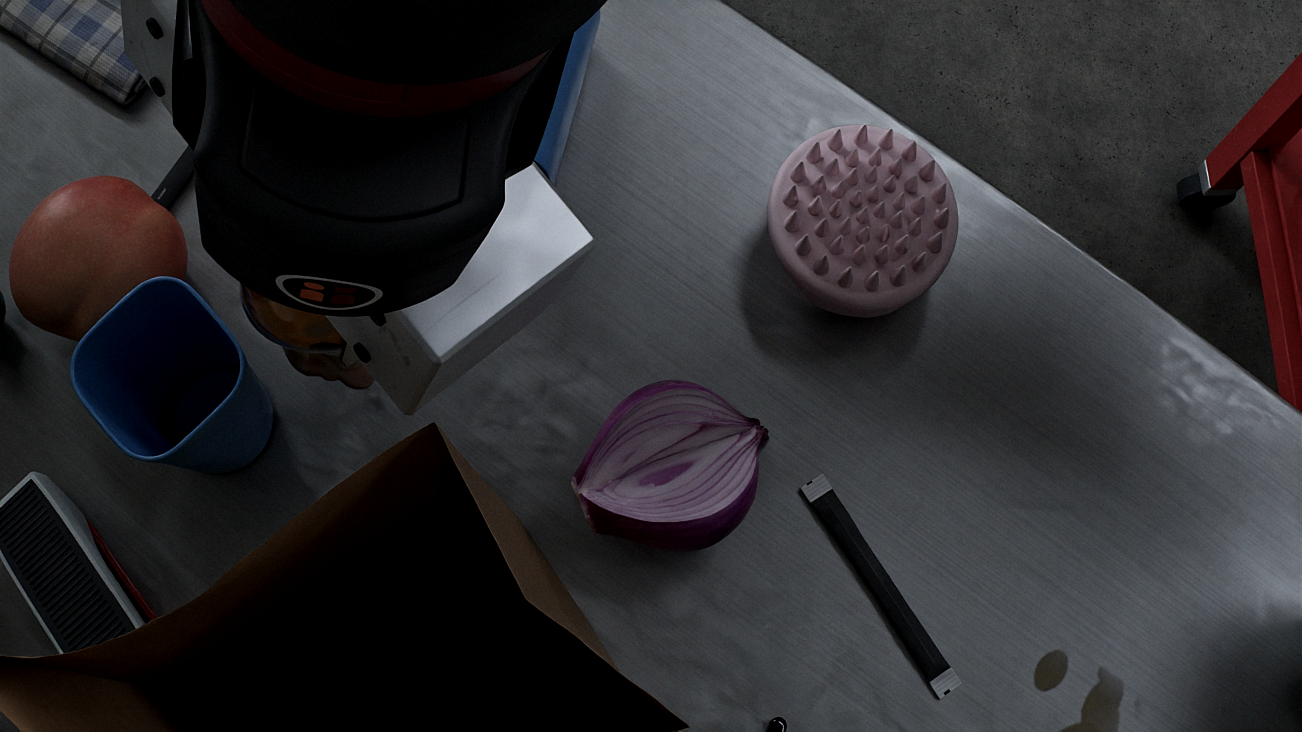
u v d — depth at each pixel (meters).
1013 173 1.644
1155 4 1.711
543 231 0.356
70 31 0.675
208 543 0.620
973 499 0.631
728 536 0.625
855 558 0.618
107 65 0.669
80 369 0.544
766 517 0.628
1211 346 0.653
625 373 0.644
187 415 0.633
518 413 0.639
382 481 0.380
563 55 0.305
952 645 0.614
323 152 0.267
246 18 0.238
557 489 0.630
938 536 0.627
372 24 0.225
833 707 0.606
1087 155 1.652
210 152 0.262
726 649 0.612
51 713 0.367
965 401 0.643
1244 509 0.631
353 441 0.634
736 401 0.642
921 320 0.653
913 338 0.651
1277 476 0.636
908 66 1.679
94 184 0.598
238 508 0.625
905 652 0.613
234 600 0.412
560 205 0.359
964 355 0.649
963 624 0.616
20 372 0.640
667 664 0.610
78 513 0.599
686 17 0.693
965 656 0.612
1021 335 0.652
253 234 0.270
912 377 0.646
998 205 0.669
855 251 0.604
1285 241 1.401
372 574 0.509
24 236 0.585
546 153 0.614
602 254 0.659
